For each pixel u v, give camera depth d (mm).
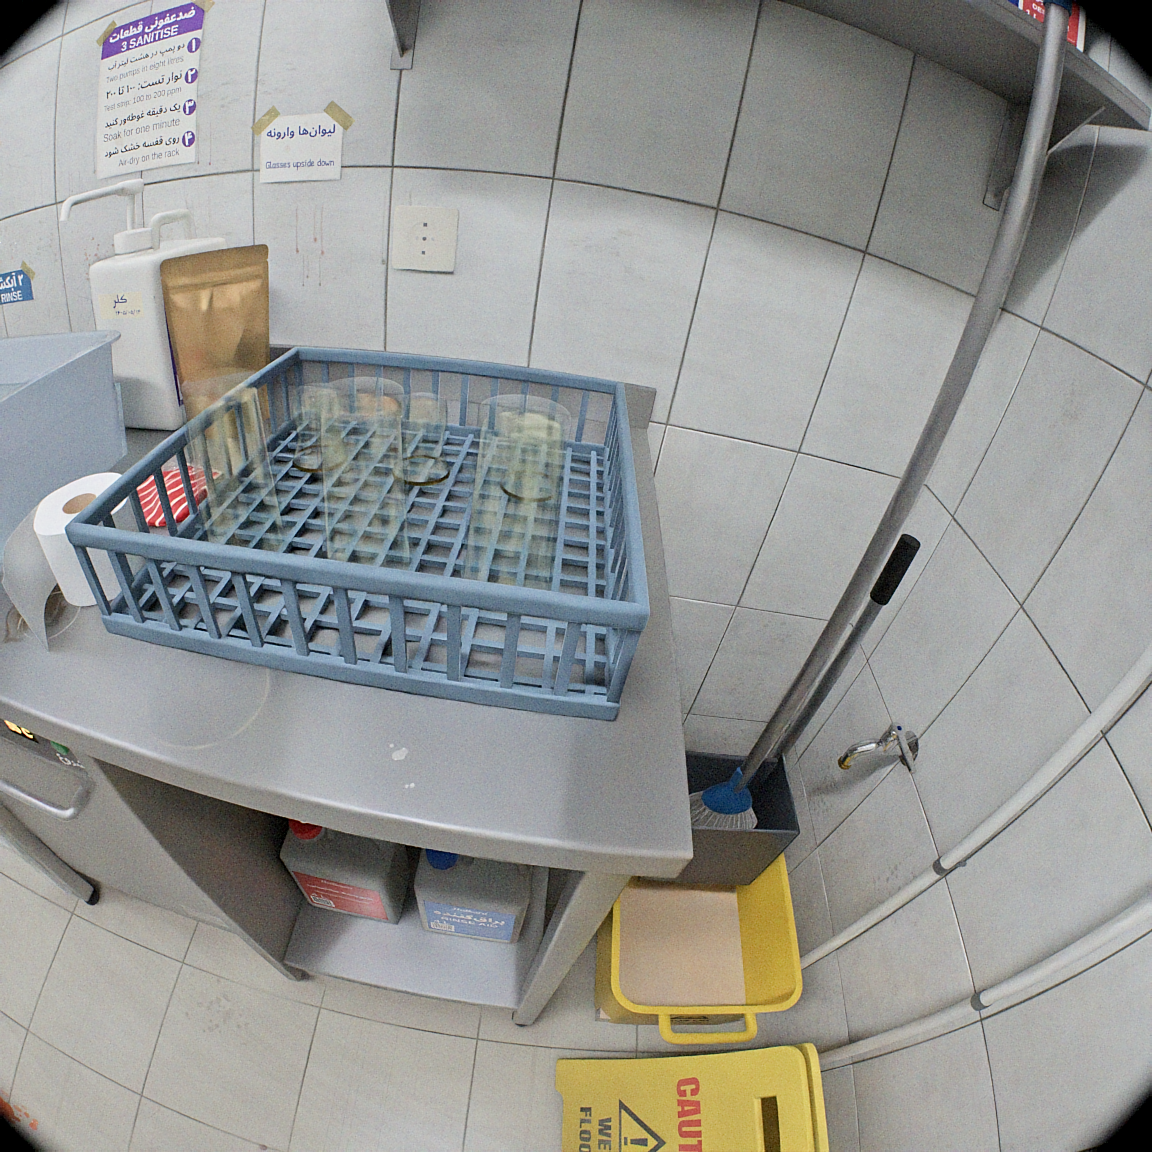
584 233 625
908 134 493
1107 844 366
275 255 645
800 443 781
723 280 648
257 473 540
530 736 361
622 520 446
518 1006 783
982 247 564
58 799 521
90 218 579
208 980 820
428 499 543
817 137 519
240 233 622
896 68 441
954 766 638
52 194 540
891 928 669
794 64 464
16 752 458
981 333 388
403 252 644
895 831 730
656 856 308
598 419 773
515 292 678
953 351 662
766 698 1126
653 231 618
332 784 309
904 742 702
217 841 577
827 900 862
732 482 830
